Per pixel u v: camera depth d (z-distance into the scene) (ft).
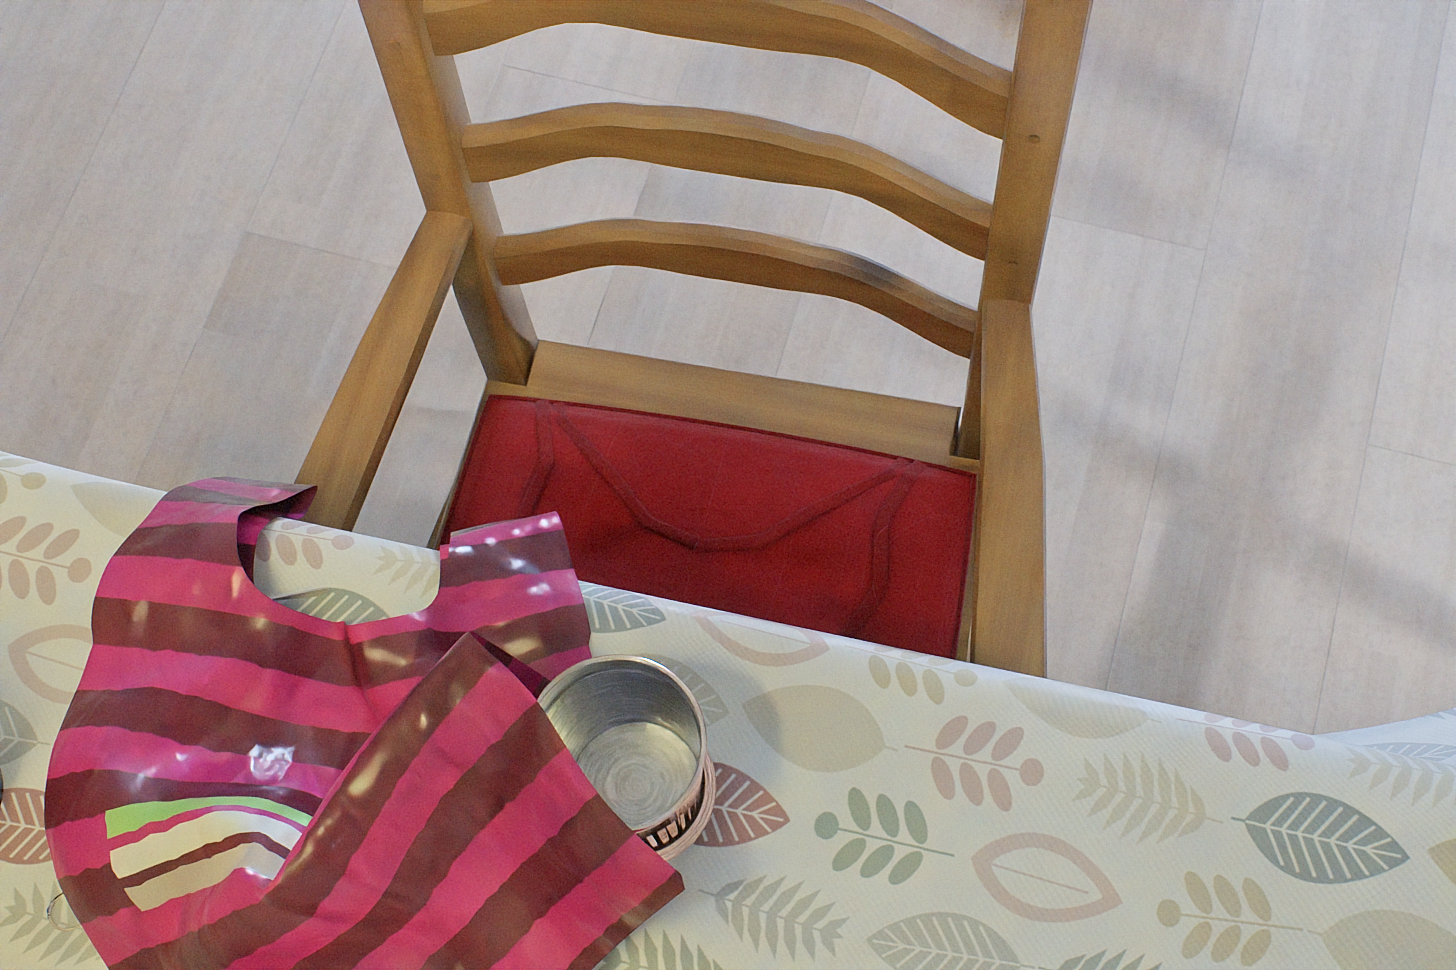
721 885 3.026
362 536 3.283
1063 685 3.146
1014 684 3.137
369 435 3.804
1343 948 2.963
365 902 2.782
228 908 2.750
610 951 2.852
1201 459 6.000
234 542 3.144
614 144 3.712
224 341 6.244
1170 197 6.353
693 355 6.181
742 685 3.140
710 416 4.529
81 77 6.641
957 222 3.684
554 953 2.890
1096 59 6.561
